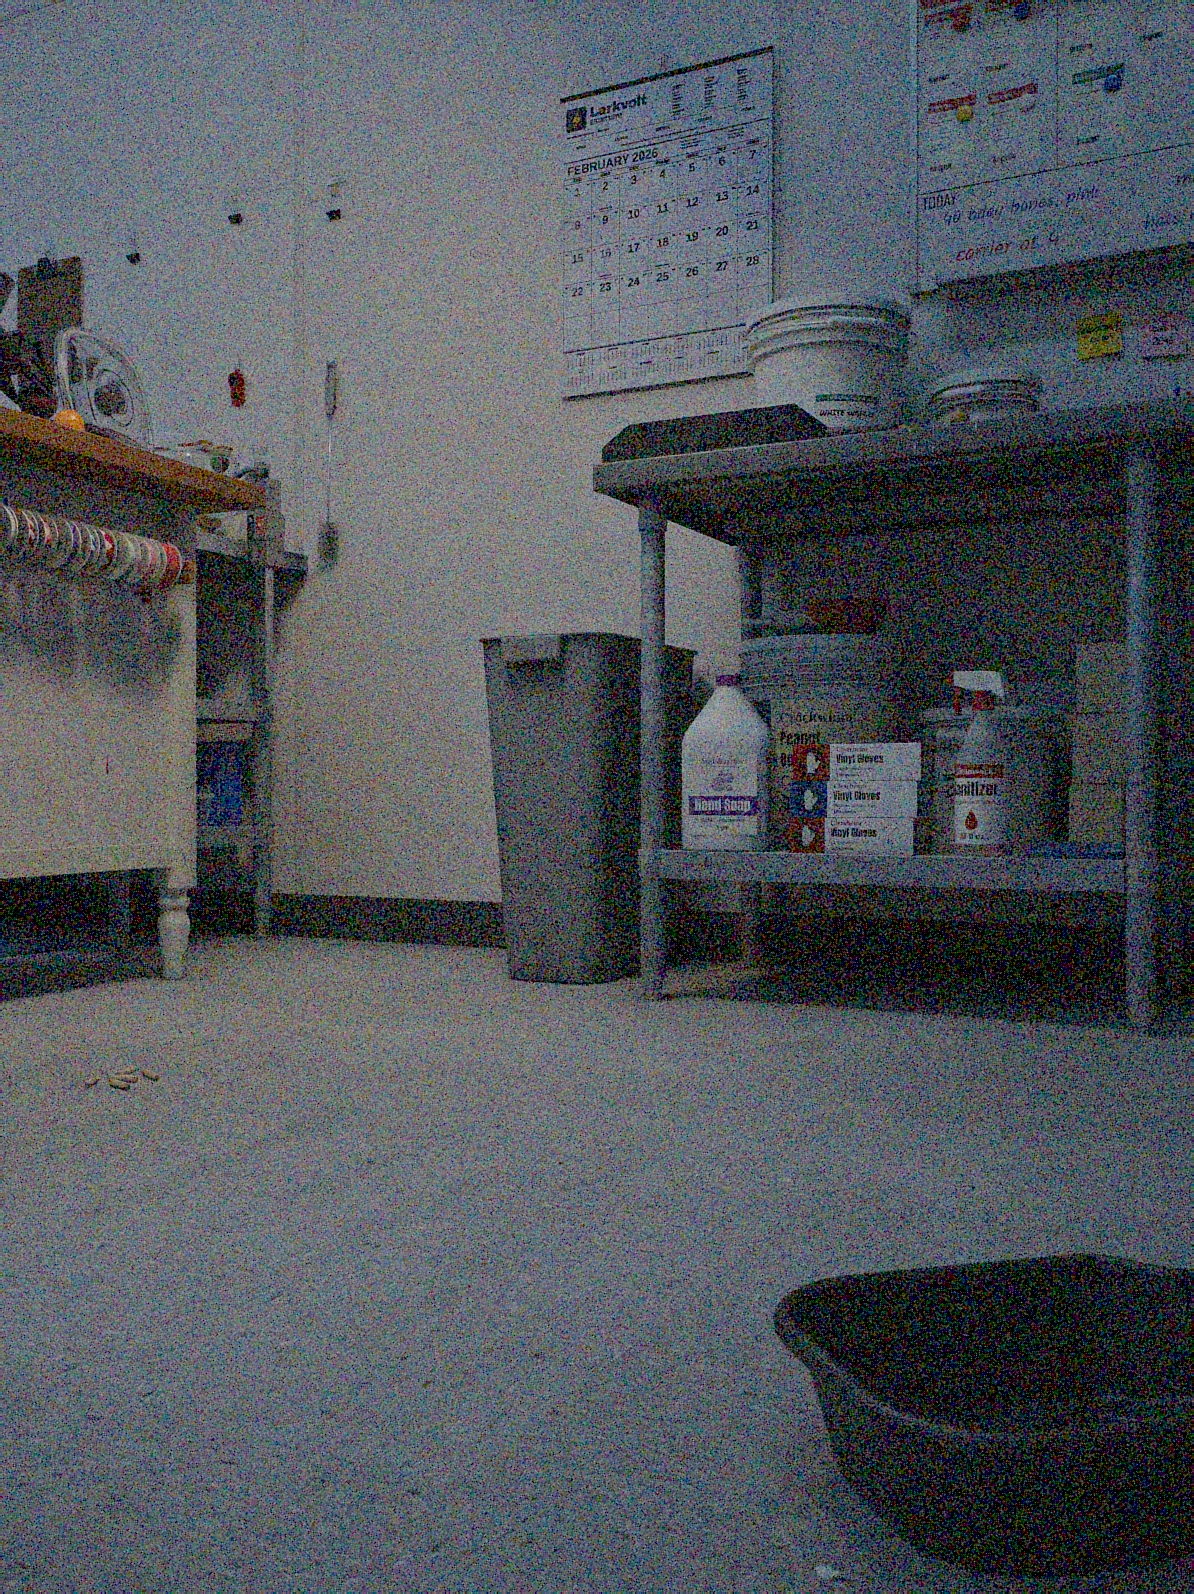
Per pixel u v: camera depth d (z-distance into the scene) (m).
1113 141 2.596
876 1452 0.677
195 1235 1.140
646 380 3.019
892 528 2.776
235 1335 0.931
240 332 3.535
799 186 2.880
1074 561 2.643
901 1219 1.183
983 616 2.719
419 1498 0.717
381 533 3.347
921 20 2.754
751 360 2.637
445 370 3.264
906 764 2.233
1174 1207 1.217
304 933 3.449
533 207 3.158
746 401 2.934
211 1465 0.752
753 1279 1.038
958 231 2.724
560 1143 1.437
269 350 3.494
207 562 3.411
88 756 2.483
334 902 3.410
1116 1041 2.020
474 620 3.232
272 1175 1.318
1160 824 2.484
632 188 3.033
